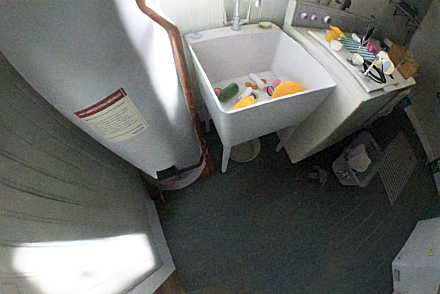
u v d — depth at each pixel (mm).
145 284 584
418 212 1027
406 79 651
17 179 196
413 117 1536
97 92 299
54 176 363
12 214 145
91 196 545
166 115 564
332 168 1323
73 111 310
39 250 190
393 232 1007
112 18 199
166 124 595
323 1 636
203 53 748
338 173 1304
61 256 260
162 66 425
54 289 162
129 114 421
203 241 1122
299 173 1320
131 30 256
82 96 282
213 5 600
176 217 1191
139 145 572
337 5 657
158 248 963
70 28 146
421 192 1127
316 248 1065
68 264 269
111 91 324
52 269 199
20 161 220
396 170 1281
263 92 933
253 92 930
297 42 692
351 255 998
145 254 761
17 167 204
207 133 1471
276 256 1063
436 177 1120
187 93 383
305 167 1339
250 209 1215
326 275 956
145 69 363
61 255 262
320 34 660
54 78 200
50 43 136
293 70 818
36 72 161
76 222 398
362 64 578
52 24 112
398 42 1056
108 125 409
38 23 87
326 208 1191
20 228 156
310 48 668
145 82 390
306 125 978
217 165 1355
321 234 1112
